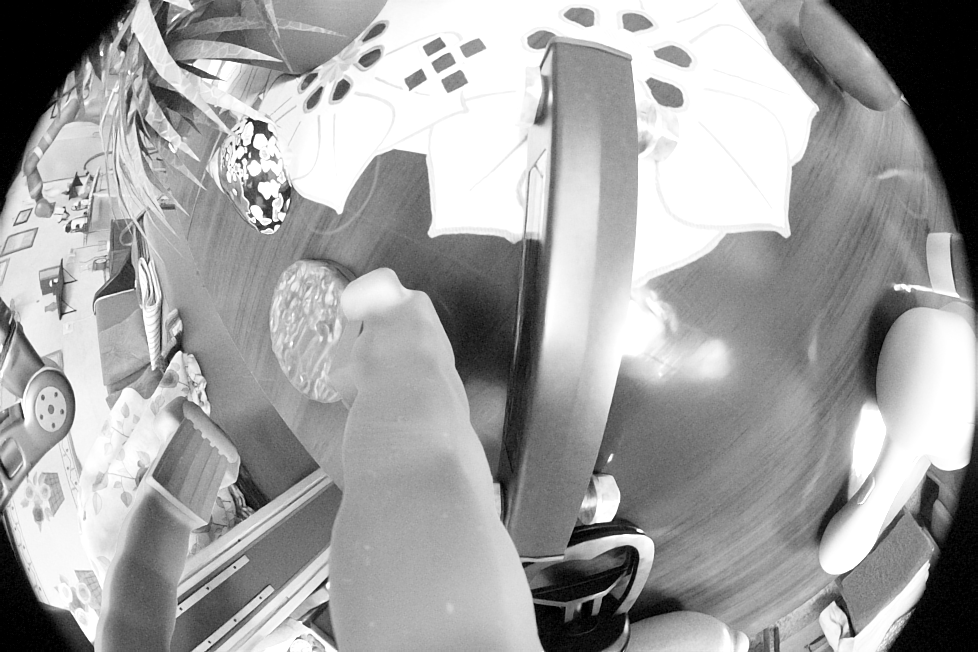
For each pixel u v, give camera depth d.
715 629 0.073
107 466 0.291
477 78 0.083
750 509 0.085
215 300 0.181
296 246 0.133
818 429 0.067
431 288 0.112
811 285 0.060
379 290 0.067
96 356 0.669
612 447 0.102
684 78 0.057
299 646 0.580
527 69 0.051
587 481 0.075
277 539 0.357
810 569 0.070
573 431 0.070
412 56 0.086
